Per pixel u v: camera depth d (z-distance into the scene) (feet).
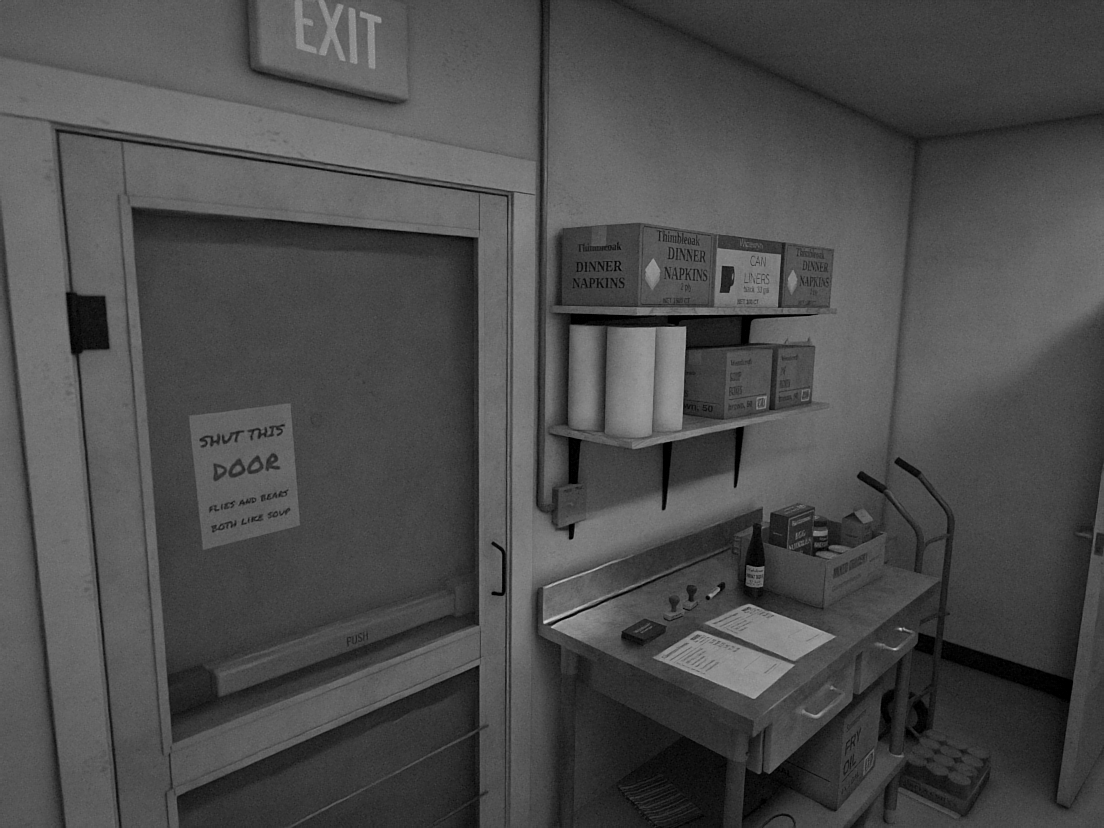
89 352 3.999
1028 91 9.051
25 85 3.629
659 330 6.258
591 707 7.577
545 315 6.318
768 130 8.600
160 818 4.586
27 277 3.731
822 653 6.191
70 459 3.965
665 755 8.182
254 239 4.905
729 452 8.883
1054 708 10.824
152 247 4.477
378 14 4.796
